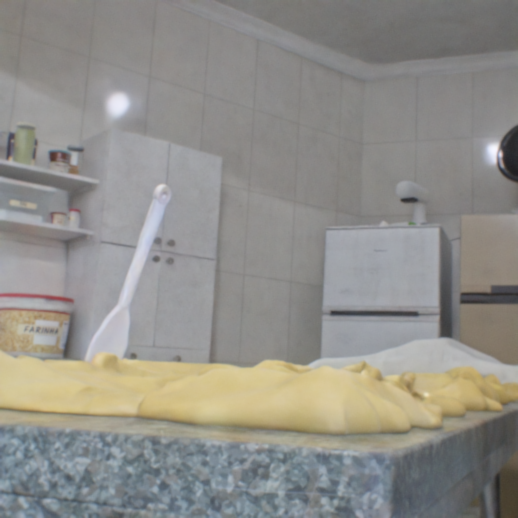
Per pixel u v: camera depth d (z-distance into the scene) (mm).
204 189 3556
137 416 446
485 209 4422
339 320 3877
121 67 3709
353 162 4673
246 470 311
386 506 293
